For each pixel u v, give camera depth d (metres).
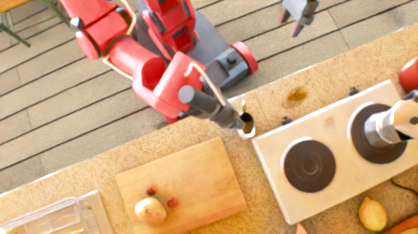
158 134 1.058
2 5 1.711
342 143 0.946
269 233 0.980
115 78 2.058
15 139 2.019
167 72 0.658
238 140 1.040
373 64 1.063
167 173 1.010
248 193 1.007
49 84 2.078
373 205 0.919
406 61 1.059
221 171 1.003
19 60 2.127
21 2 1.711
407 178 0.986
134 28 0.804
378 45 1.075
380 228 0.912
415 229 0.914
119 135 1.988
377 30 2.027
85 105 2.035
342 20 2.052
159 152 1.046
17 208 1.035
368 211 0.915
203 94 0.655
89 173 1.045
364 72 1.060
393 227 0.940
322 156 0.933
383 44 1.075
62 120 2.025
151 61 0.707
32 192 1.043
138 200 0.999
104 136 1.990
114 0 2.169
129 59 0.724
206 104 0.664
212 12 2.109
